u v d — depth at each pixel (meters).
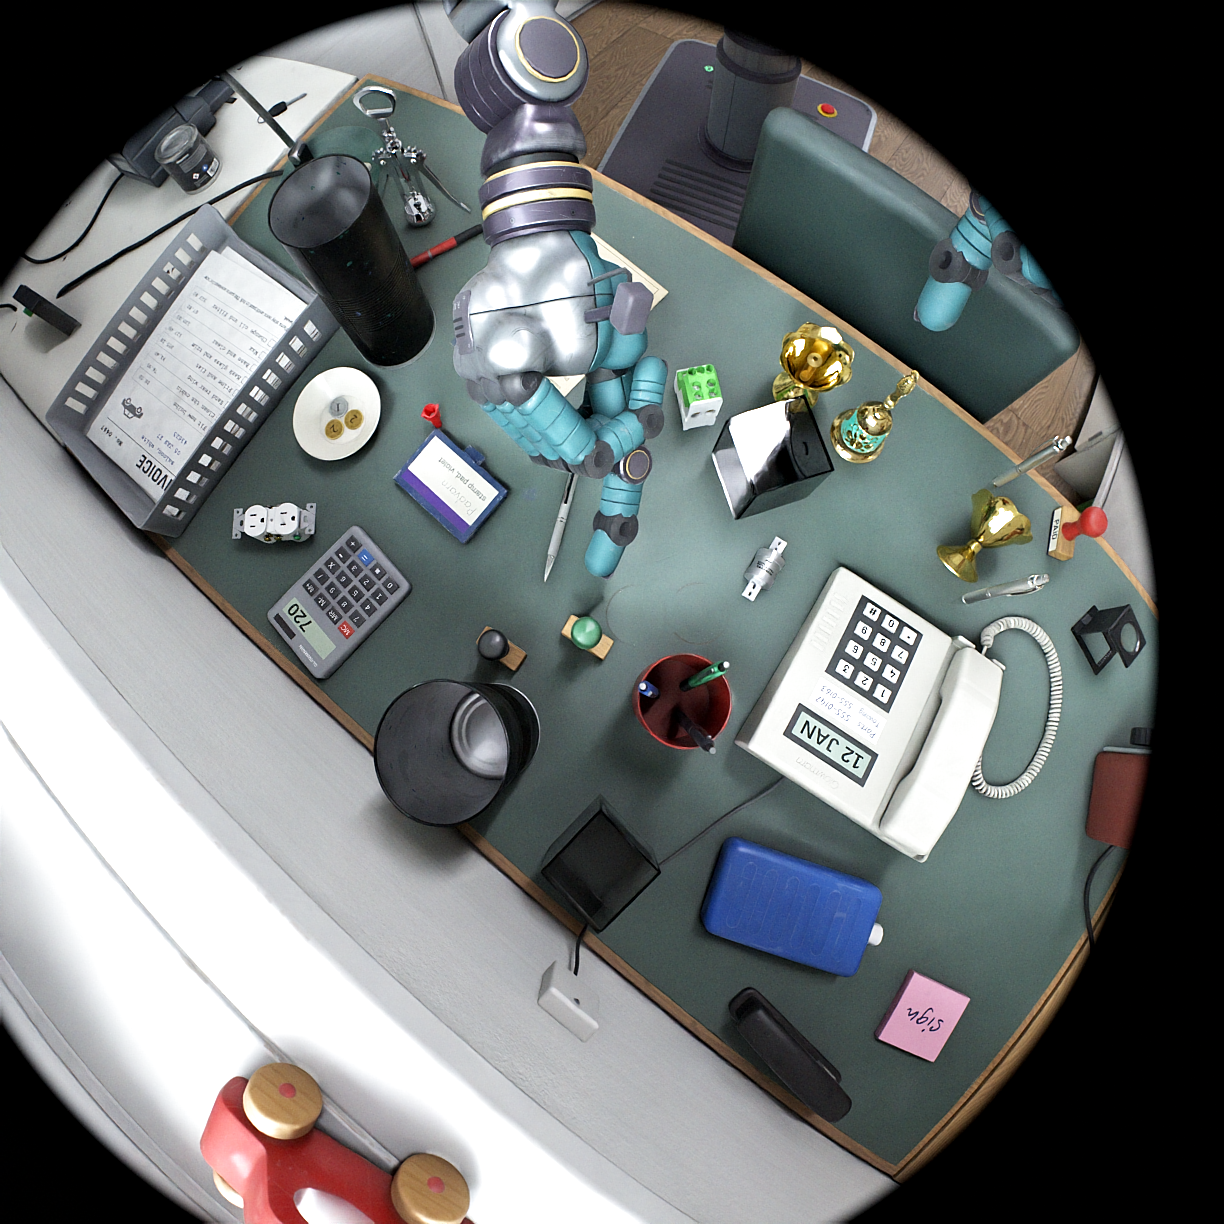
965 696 0.467
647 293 0.311
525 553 0.596
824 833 0.535
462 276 0.628
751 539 0.563
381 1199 0.192
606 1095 0.367
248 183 0.681
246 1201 0.184
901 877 0.521
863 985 0.518
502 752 0.582
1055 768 0.503
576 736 0.575
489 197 0.354
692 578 0.569
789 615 0.553
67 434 0.644
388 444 0.626
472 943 0.431
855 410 0.520
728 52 0.826
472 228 0.619
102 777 0.249
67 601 0.417
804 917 0.500
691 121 1.076
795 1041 0.482
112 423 0.669
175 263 0.643
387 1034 0.222
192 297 0.665
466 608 0.601
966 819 0.515
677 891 0.551
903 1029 0.499
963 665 0.482
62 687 0.256
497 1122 0.214
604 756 0.570
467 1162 0.214
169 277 0.650
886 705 0.493
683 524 0.574
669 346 0.588
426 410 0.593
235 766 0.409
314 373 0.646
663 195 1.072
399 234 0.644
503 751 0.582
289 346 0.600
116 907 0.244
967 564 0.513
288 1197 0.174
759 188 0.530
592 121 1.409
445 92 1.370
